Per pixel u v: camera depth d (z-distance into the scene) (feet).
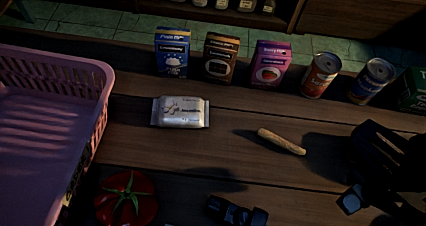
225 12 5.706
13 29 2.023
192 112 1.675
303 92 1.918
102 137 1.649
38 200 1.428
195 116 1.665
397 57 5.826
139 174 1.395
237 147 1.687
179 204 1.488
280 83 1.969
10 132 1.604
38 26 5.447
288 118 1.824
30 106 1.700
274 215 1.499
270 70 1.748
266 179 1.599
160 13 5.809
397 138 1.104
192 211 1.475
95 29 5.529
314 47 5.776
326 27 5.610
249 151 1.680
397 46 6.000
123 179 1.352
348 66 5.578
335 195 1.584
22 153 1.547
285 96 1.914
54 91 1.684
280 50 1.672
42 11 5.664
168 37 1.651
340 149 1.738
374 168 1.049
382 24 5.417
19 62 1.545
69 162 1.542
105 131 1.670
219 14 5.660
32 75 1.607
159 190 1.517
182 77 1.904
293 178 1.615
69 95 1.693
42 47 1.960
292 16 5.507
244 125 1.770
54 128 1.639
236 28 5.875
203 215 1.469
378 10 5.165
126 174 1.374
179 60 1.758
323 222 1.501
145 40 5.488
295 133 1.770
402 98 1.864
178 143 1.669
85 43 2.011
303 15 5.423
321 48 5.778
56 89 1.792
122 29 5.595
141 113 1.753
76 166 1.174
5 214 1.382
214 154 1.652
